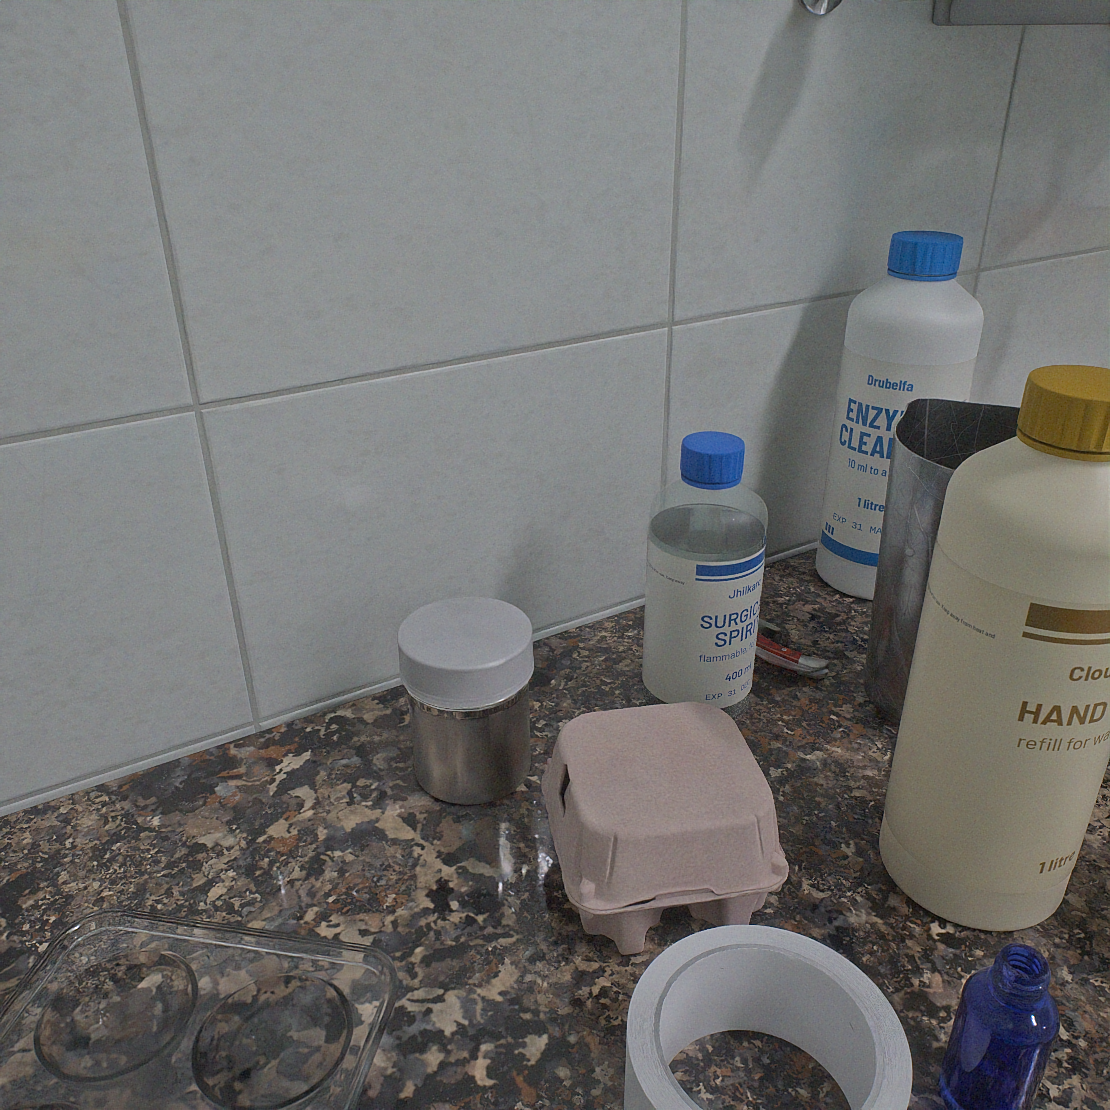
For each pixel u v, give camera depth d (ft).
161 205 1.504
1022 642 1.257
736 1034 1.343
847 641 2.203
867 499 2.241
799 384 2.364
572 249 1.899
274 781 1.805
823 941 1.479
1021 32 2.283
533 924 1.511
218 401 1.668
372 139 1.622
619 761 1.485
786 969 1.276
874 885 1.574
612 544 2.259
